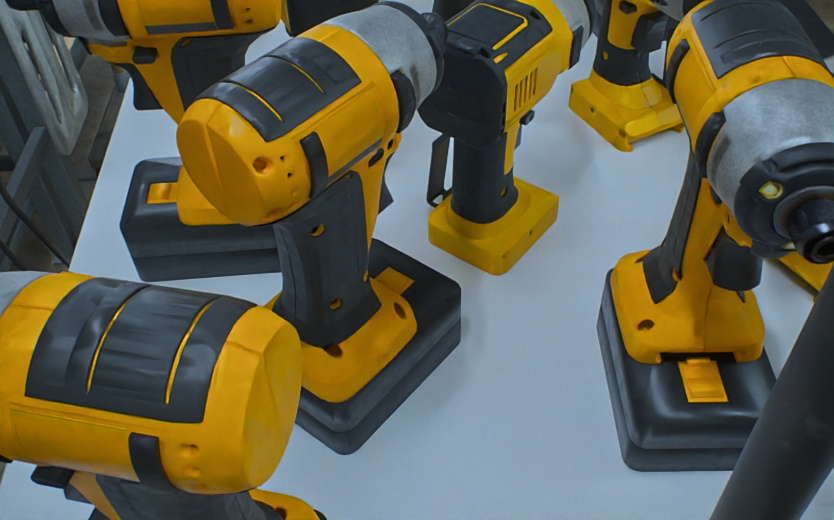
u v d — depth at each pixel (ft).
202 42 1.446
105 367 0.728
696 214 1.229
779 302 1.699
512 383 1.570
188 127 1.028
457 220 1.750
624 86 2.056
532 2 1.510
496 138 1.474
